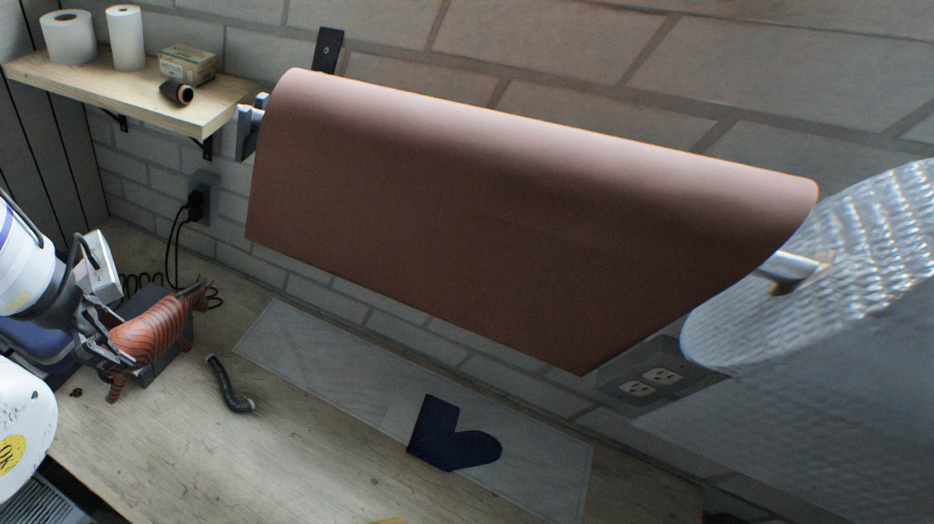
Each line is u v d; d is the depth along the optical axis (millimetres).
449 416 781
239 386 847
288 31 592
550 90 471
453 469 720
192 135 593
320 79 412
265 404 820
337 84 404
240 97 619
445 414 784
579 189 322
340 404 812
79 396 846
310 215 473
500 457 735
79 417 820
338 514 690
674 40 396
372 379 843
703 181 293
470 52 488
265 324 941
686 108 422
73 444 786
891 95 349
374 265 468
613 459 726
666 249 308
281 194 477
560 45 442
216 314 967
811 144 391
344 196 431
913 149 361
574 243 339
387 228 427
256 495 715
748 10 350
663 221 303
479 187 355
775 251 279
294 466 742
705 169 296
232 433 786
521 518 675
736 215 285
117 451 773
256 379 856
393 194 399
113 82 671
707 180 293
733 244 288
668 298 325
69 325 403
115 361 435
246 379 857
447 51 500
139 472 748
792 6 337
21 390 208
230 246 1002
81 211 1121
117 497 722
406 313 820
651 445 705
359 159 399
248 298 993
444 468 718
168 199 1014
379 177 397
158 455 765
